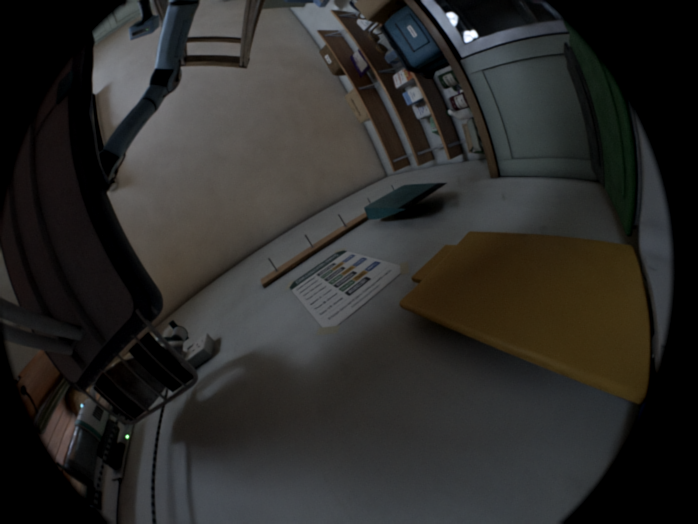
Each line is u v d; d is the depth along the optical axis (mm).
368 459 135
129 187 870
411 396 179
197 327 669
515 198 396
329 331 334
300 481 130
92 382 130
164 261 1147
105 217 134
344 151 1620
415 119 1150
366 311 339
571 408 57
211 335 542
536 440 64
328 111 1452
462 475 82
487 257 229
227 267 1401
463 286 213
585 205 198
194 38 349
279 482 132
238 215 1358
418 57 471
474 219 418
